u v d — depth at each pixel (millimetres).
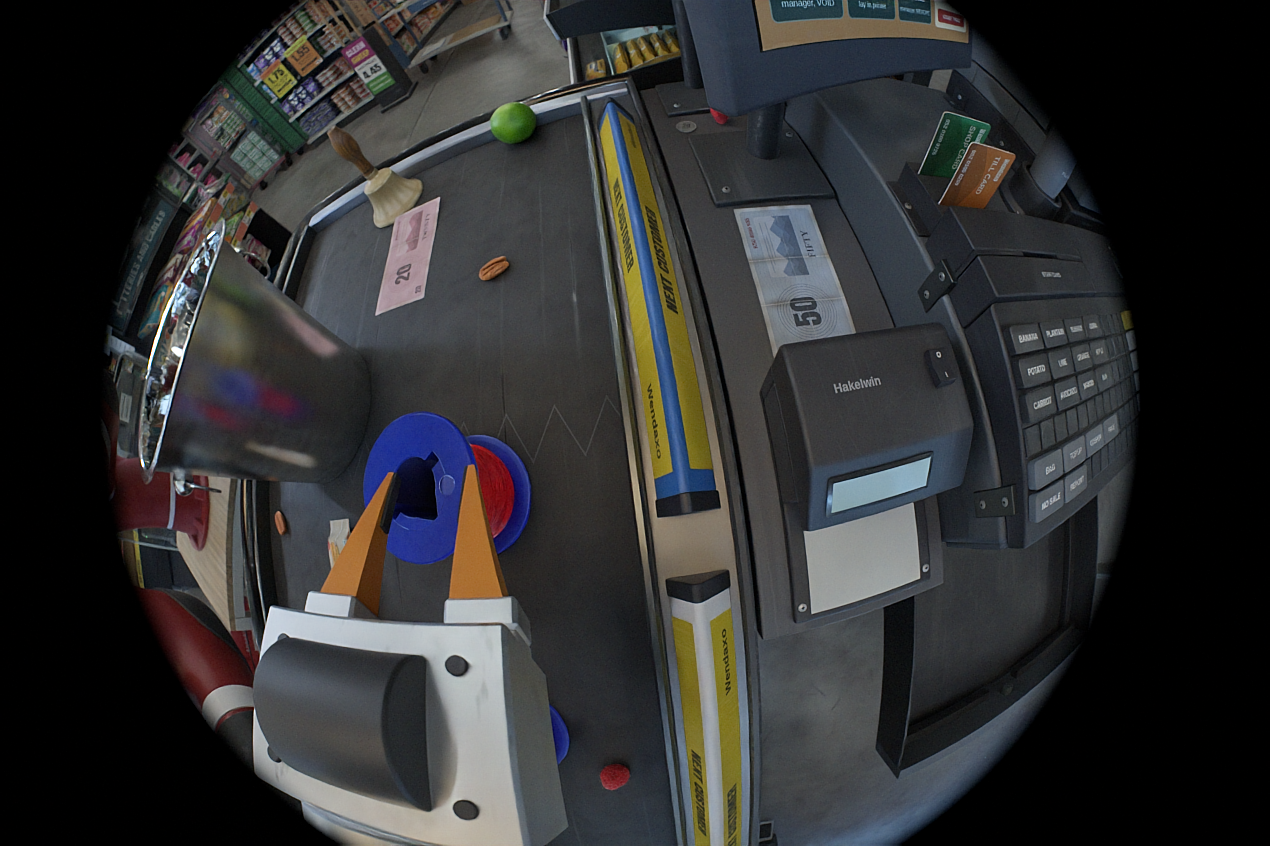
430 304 355
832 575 222
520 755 65
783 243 298
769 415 249
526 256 345
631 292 283
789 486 217
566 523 277
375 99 2359
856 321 272
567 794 212
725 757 175
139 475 268
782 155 317
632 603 253
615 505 273
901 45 123
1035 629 249
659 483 248
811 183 302
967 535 184
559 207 354
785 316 284
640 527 242
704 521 249
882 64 137
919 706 282
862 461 169
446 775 54
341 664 61
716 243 311
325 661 60
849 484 173
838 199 302
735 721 195
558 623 258
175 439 130
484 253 357
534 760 73
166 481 337
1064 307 130
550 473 288
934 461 166
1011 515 137
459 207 387
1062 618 222
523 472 287
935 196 180
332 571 118
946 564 332
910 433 165
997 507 151
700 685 190
